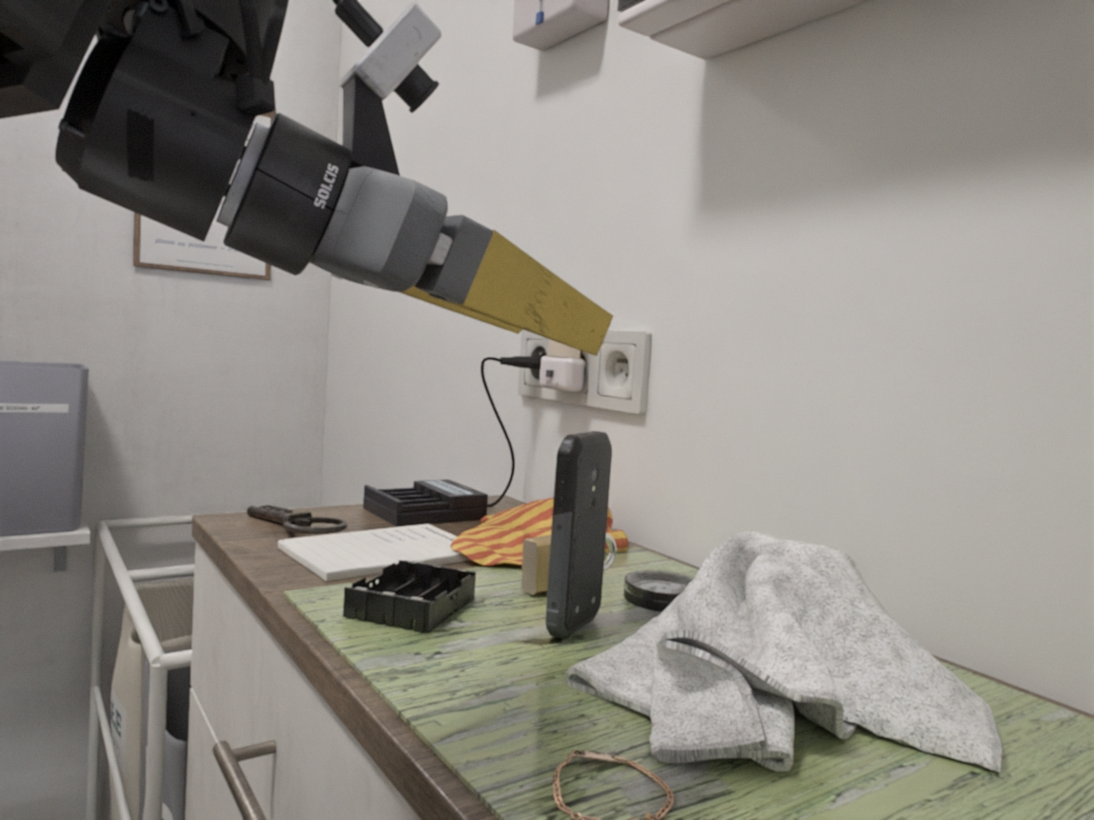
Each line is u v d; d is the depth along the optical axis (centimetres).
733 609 48.8
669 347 73.4
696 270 70.6
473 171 105.0
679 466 72.1
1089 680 44.8
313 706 46.9
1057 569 46.2
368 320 135.4
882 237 55.6
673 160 73.2
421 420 117.5
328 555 63.0
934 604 52.2
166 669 79.3
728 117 67.7
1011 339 48.4
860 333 56.9
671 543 72.8
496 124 100.2
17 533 114.3
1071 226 45.8
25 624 128.5
